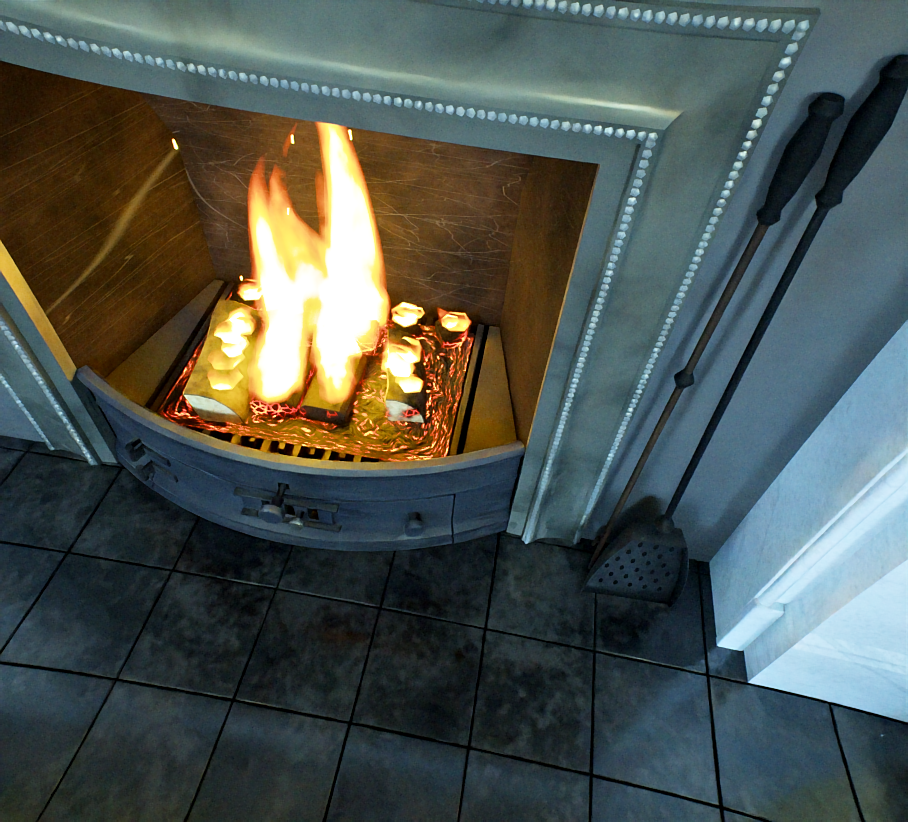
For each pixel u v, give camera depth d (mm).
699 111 522
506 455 900
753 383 741
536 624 959
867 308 644
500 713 880
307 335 995
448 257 1051
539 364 831
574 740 865
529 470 912
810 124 511
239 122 912
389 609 963
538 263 835
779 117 528
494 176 917
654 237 610
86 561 986
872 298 635
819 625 795
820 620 794
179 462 962
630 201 569
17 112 765
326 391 969
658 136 527
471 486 942
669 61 502
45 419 1044
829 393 733
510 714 880
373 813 803
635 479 842
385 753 843
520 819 808
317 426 966
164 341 1065
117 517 1034
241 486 944
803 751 877
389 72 535
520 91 528
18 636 916
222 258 1139
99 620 932
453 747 852
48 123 798
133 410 910
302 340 1005
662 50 498
